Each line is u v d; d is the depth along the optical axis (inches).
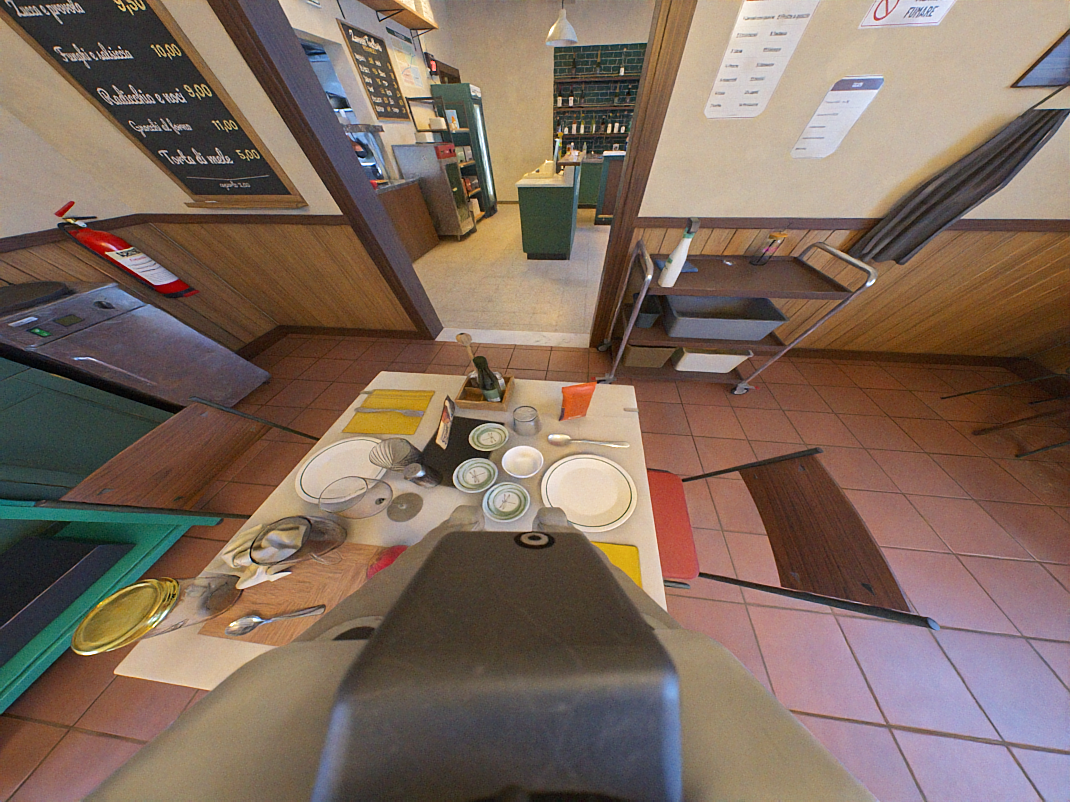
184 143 44.06
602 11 150.47
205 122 41.35
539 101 183.96
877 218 44.16
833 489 19.54
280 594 16.95
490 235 170.76
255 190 49.57
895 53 30.27
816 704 30.41
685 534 28.52
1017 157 35.24
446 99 150.21
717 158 39.73
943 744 28.32
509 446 24.72
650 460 53.08
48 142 46.20
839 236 47.52
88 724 30.12
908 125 35.02
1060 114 31.72
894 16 28.25
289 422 61.50
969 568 39.46
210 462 27.25
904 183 40.24
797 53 30.89
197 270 66.15
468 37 162.83
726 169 40.76
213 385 58.47
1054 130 32.72
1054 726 29.06
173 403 53.55
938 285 53.75
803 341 70.71
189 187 50.21
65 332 40.77
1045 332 61.14
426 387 30.63
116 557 36.85
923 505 46.09
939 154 37.13
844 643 33.95
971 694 30.80
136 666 14.75
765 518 23.63
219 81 37.39
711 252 52.22
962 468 50.93
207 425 27.20
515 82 177.26
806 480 21.31
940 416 60.09
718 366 61.24
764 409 62.31
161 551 38.90
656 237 50.66
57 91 40.10
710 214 46.36
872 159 38.23
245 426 29.90
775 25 29.39
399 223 121.66
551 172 124.88
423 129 139.38
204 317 68.39
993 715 29.67
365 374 73.43
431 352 80.42
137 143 44.39
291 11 79.50
